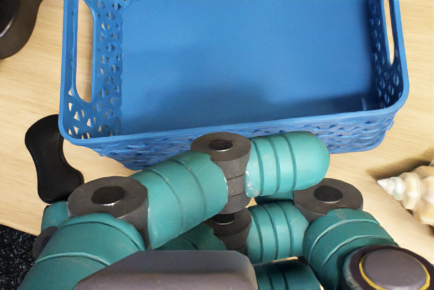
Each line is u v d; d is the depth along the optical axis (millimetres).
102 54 527
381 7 461
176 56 558
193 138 432
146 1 585
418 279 195
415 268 199
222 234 231
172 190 200
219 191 211
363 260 205
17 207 556
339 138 450
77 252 164
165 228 196
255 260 241
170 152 477
